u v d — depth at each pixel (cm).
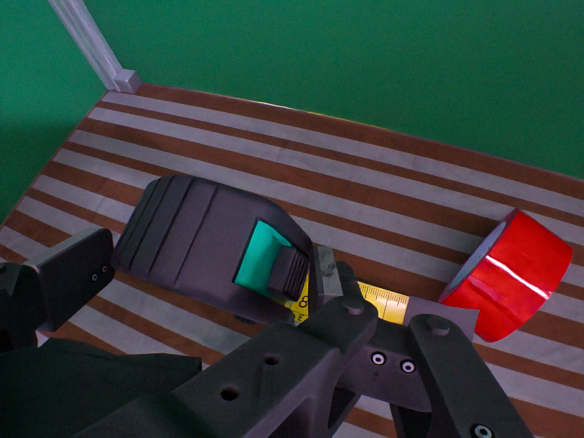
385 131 41.0
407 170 37.9
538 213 33.7
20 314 7.6
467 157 38.0
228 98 46.5
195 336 31.0
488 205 34.8
